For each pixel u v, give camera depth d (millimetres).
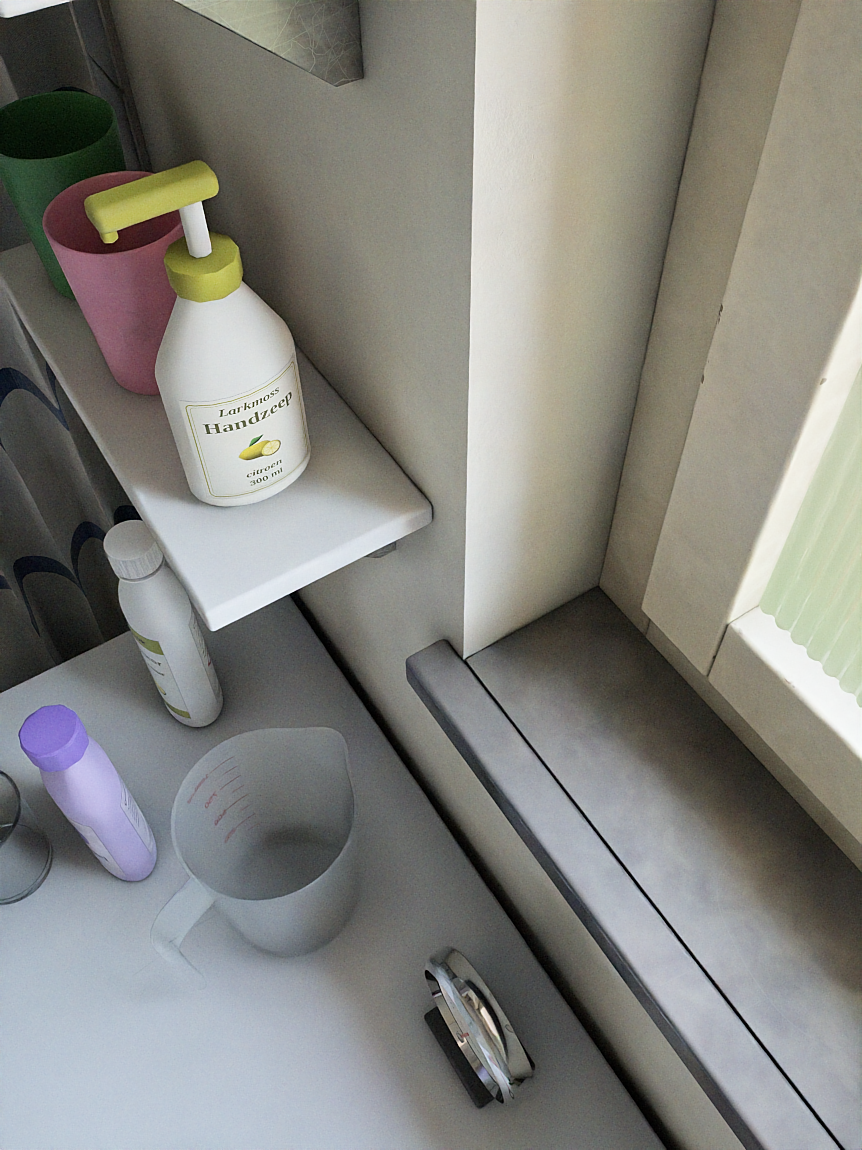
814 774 485
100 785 665
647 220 413
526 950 732
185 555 504
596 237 403
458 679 586
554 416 474
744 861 518
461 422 446
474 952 732
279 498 526
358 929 743
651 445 506
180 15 523
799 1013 474
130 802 716
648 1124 665
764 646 482
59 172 548
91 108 586
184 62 550
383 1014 707
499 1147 657
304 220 501
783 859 519
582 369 460
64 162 544
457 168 352
